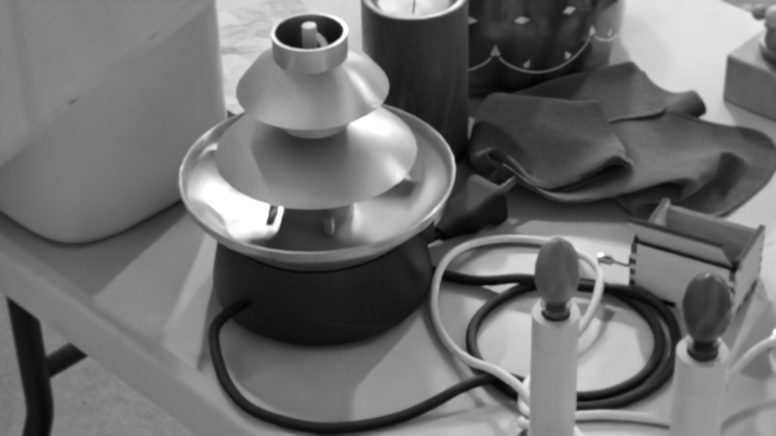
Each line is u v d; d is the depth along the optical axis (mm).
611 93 1256
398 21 1148
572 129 1215
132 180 1152
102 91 1104
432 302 1098
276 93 1014
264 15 1386
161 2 785
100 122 1114
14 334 1568
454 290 1117
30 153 1123
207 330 1092
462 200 1154
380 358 1068
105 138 1122
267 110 1016
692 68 1315
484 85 1271
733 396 1035
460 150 1220
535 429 924
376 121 1061
